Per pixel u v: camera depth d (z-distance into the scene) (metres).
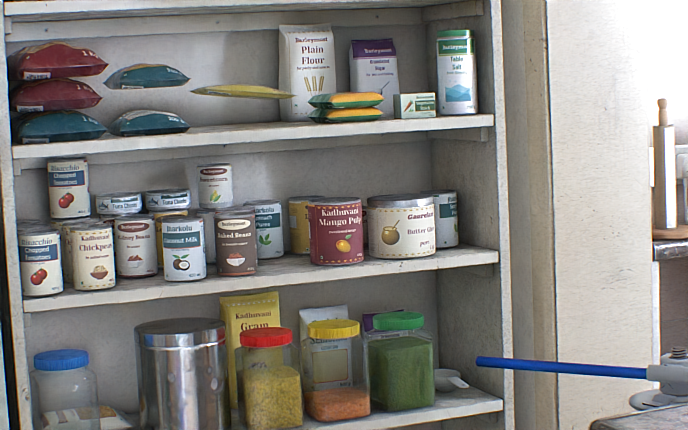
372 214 2.601
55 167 2.515
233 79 2.720
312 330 2.567
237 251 2.457
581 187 2.751
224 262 2.464
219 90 2.478
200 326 2.495
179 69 2.678
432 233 2.609
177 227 2.415
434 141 2.864
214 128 2.571
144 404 2.476
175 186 2.694
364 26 2.812
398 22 2.814
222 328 2.488
